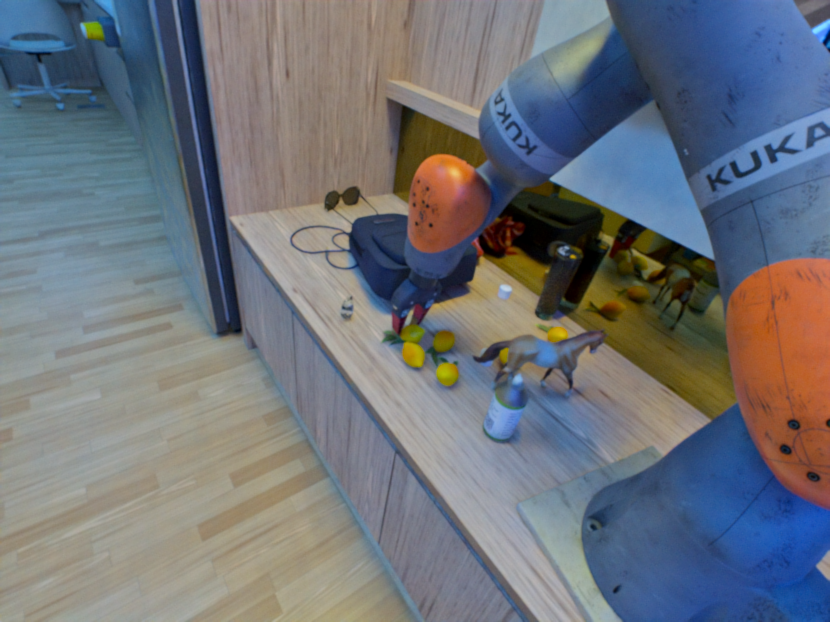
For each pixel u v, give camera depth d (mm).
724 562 421
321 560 1015
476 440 714
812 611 402
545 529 590
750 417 340
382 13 1133
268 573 974
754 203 339
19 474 1058
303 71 1100
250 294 1274
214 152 1167
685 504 449
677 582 460
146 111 1318
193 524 1034
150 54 1030
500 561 561
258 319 1280
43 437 1148
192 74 1032
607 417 800
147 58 1071
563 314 1059
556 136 484
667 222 750
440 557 701
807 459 298
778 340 314
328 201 1301
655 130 723
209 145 1149
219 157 1109
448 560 680
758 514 410
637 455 718
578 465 703
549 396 822
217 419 1283
